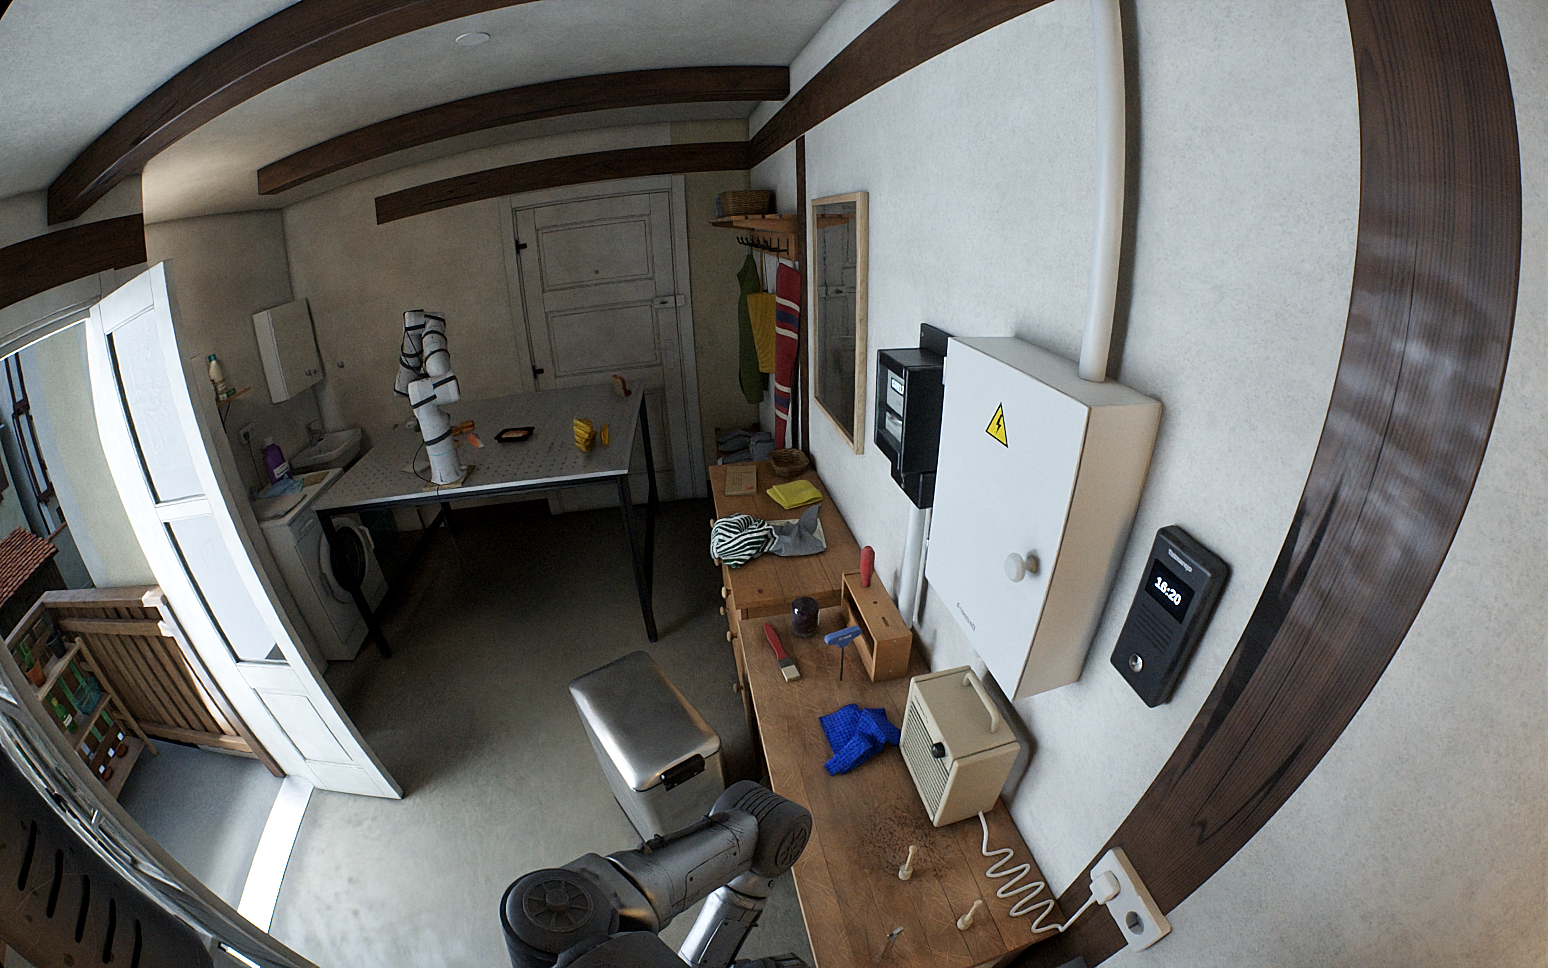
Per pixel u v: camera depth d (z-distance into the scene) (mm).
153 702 1283
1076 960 580
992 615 693
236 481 1649
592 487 3584
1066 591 577
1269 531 367
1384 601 245
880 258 1212
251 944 641
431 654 2350
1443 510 192
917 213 984
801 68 1571
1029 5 500
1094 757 626
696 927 458
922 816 868
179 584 1043
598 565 3071
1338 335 272
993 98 653
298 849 1263
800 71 1589
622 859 359
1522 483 122
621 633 2559
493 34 1017
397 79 1107
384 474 2134
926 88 831
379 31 619
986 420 661
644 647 2474
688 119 2646
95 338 654
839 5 1113
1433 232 160
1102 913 560
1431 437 200
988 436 662
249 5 380
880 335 1289
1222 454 417
